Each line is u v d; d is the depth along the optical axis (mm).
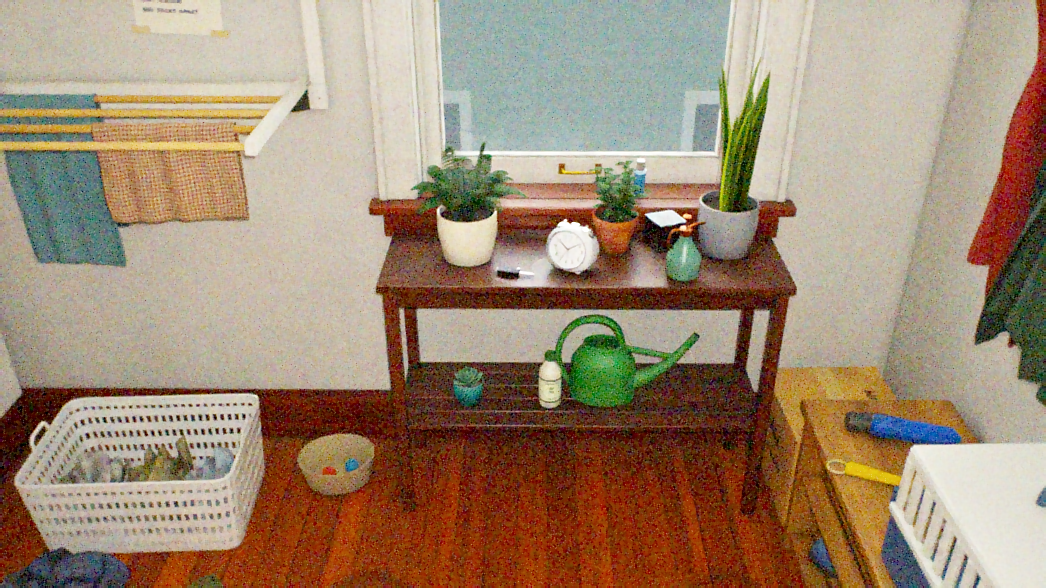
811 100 2233
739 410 2386
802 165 2318
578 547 2358
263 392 2688
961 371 2152
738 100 2342
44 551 2353
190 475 2404
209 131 1878
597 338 2406
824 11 2126
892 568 1651
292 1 2130
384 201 2353
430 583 2253
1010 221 1760
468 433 2742
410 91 2236
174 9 2141
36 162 2139
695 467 2635
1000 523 1407
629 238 2237
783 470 2396
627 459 2667
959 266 2165
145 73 2221
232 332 2595
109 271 2500
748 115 2043
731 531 2413
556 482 2579
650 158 2427
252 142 1781
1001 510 1432
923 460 1540
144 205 1963
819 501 2137
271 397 2691
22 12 2151
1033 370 1568
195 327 2588
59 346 2627
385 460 2665
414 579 2264
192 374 2670
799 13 2110
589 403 2400
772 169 2305
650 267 2193
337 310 2554
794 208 2315
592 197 2373
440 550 2350
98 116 1985
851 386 2494
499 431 2737
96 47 2190
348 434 2636
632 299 2139
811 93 2224
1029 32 1862
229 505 2279
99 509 2255
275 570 2291
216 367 2657
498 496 2528
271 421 2729
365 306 2546
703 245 2237
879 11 2124
